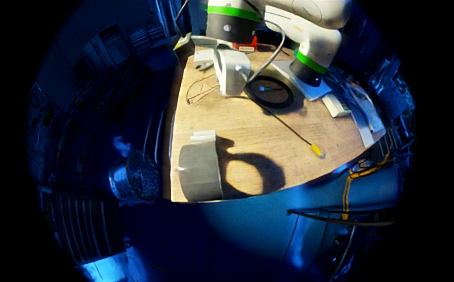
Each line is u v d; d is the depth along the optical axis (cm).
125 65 141.5
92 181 94.7
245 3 8.2
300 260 51.1
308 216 52.8
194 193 12.3
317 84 29.2
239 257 66.5
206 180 12.1
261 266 57.6
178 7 71.8
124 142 124.3
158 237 75.0
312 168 20.0
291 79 32.0
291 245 65.4
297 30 19.2
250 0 7.7
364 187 44.4
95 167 105.8
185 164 12.7
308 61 24.7
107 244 31.8
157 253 64.5
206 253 69.8
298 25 17.4
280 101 28.5
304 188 93.3
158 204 92.3
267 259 61.5
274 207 88.7
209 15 11.9
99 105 87.2
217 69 23.3
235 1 8.1
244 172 20.9
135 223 79.1
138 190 86.5
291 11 6.6
